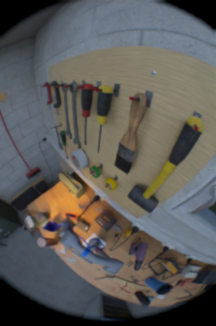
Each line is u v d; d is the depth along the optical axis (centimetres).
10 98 60.8
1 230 59.1
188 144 13.6
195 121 11.2
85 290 50.5
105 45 17.9
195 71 9.0
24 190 129.7
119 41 15.1
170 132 19.9
